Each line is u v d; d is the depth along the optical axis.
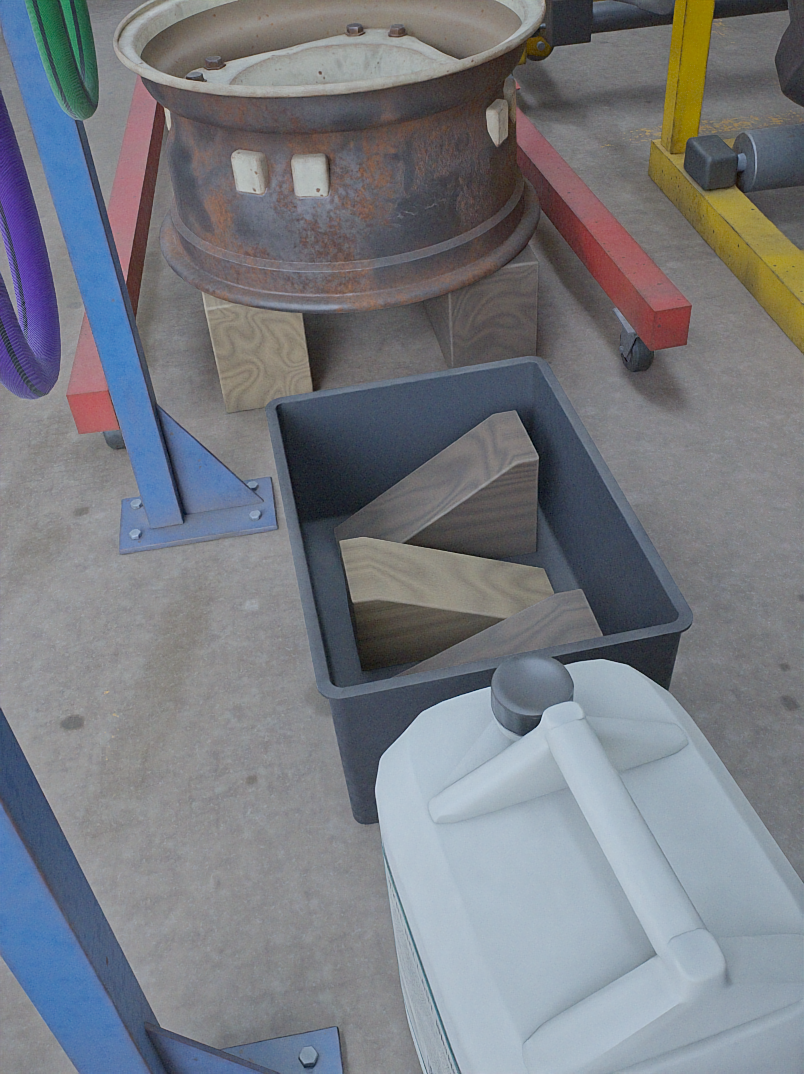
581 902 0.654
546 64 2.955
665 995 0.565
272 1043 0.974
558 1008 0.607
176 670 1.340
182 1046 0.822
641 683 0.783
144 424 1.416
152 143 2.253
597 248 1.768
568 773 0.658
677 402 1.708
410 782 0.734
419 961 0.724
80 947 0.663
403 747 0.758
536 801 0.710
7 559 1.520
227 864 1.128
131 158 2.159
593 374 1.783
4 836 0.575
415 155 1.519
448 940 0.659
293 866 1.121
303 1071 0.954
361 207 1.525
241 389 1.735
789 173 2.103
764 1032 0.596
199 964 1.046
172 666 1.345
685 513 1.504
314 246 1.564
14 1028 1.009
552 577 1.373
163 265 2.181
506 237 1.700
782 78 2.048
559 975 0.622
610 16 2.464
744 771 1.175
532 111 2.696
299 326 1.683
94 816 1.183
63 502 1.611
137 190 2.036
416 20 1.839
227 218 1.588
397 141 1.496
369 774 1.085
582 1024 0.578
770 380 1.738
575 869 0.671
